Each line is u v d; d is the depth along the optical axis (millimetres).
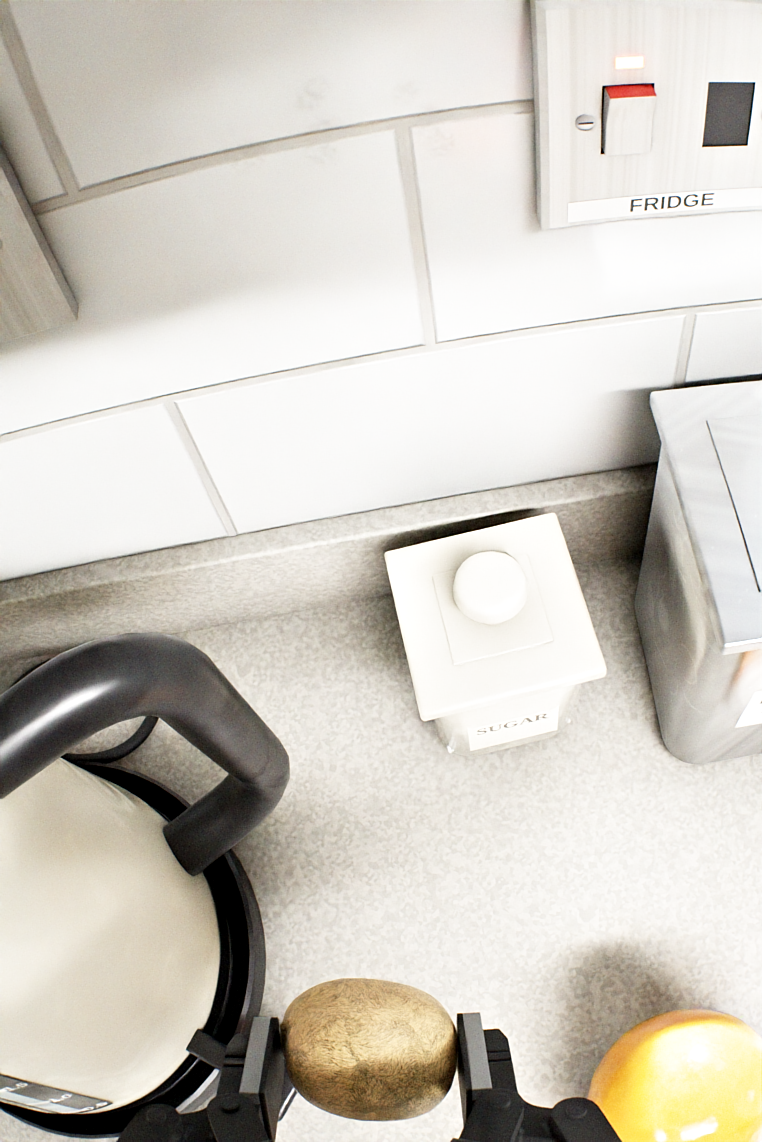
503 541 392
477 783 431
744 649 294
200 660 272
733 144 258
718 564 304
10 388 324
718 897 393
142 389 338
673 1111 285
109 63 218
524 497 427
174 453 374
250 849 427
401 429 382
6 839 243
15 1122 371
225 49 222
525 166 273
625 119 245
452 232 294
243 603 465
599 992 381
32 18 196
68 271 283
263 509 417
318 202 276
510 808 424
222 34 217
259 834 430
